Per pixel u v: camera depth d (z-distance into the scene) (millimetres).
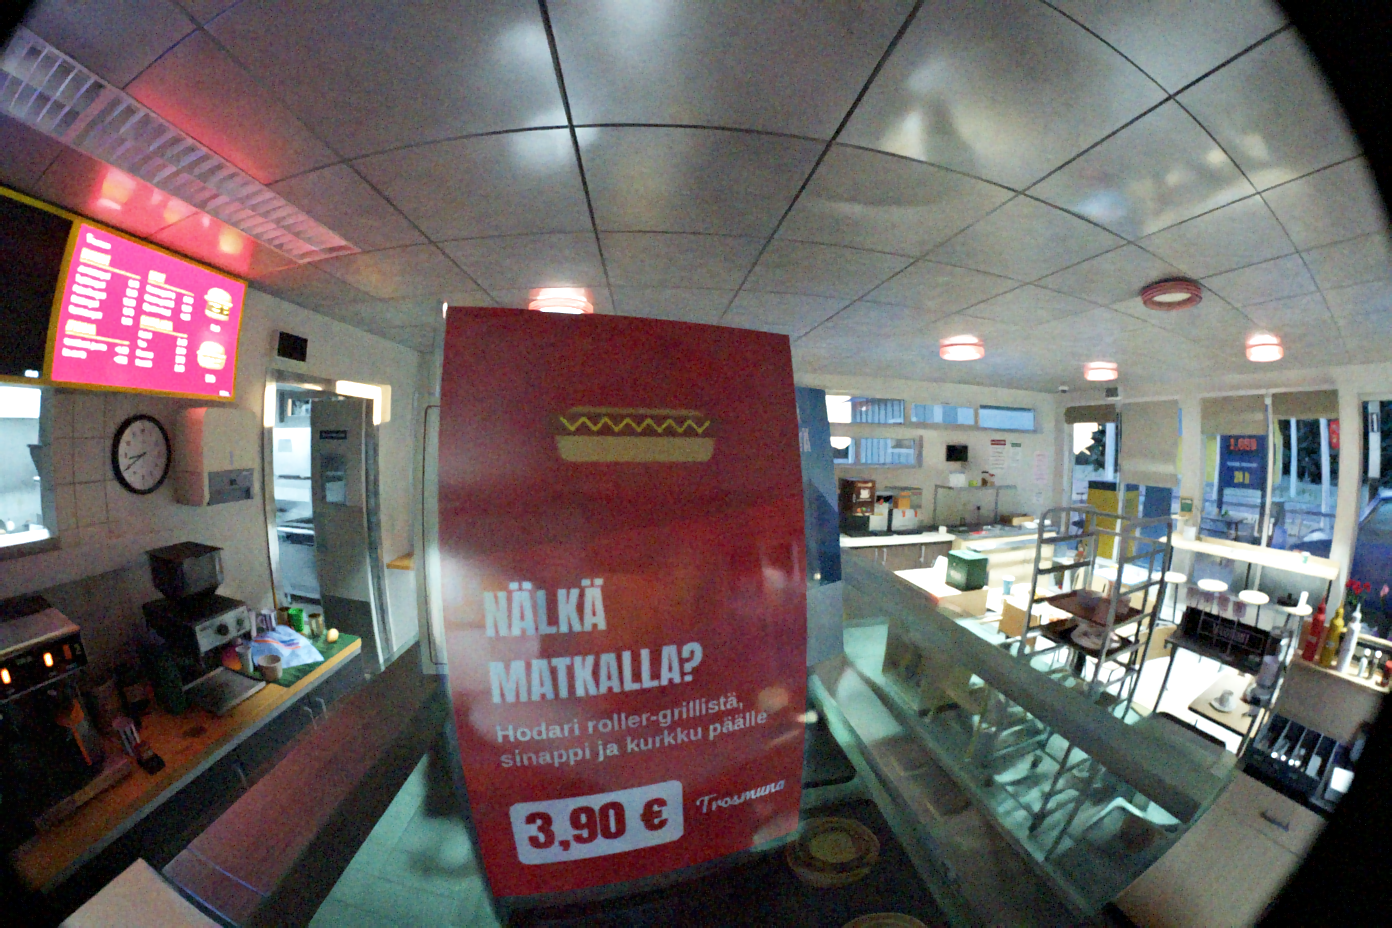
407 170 985
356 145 823
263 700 1093
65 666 378
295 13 371
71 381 640
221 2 256
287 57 466
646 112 841
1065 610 1430
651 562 175
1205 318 1202
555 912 287
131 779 447
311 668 1399
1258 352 1156
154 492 1098
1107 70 368
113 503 882
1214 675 1502
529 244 1571
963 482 4412
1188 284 963
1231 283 795
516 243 1554
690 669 173
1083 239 1030
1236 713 583
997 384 4398
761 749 178
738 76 707
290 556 3815
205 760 729
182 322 1148
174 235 927
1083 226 955
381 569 2931
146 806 428
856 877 301
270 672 1213
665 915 291
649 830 156
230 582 1501
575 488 169
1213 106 242
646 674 167
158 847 385
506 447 163
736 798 171
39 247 388
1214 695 772
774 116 828
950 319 2241
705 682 174
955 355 3160
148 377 1006
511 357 168
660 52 649
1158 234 799
